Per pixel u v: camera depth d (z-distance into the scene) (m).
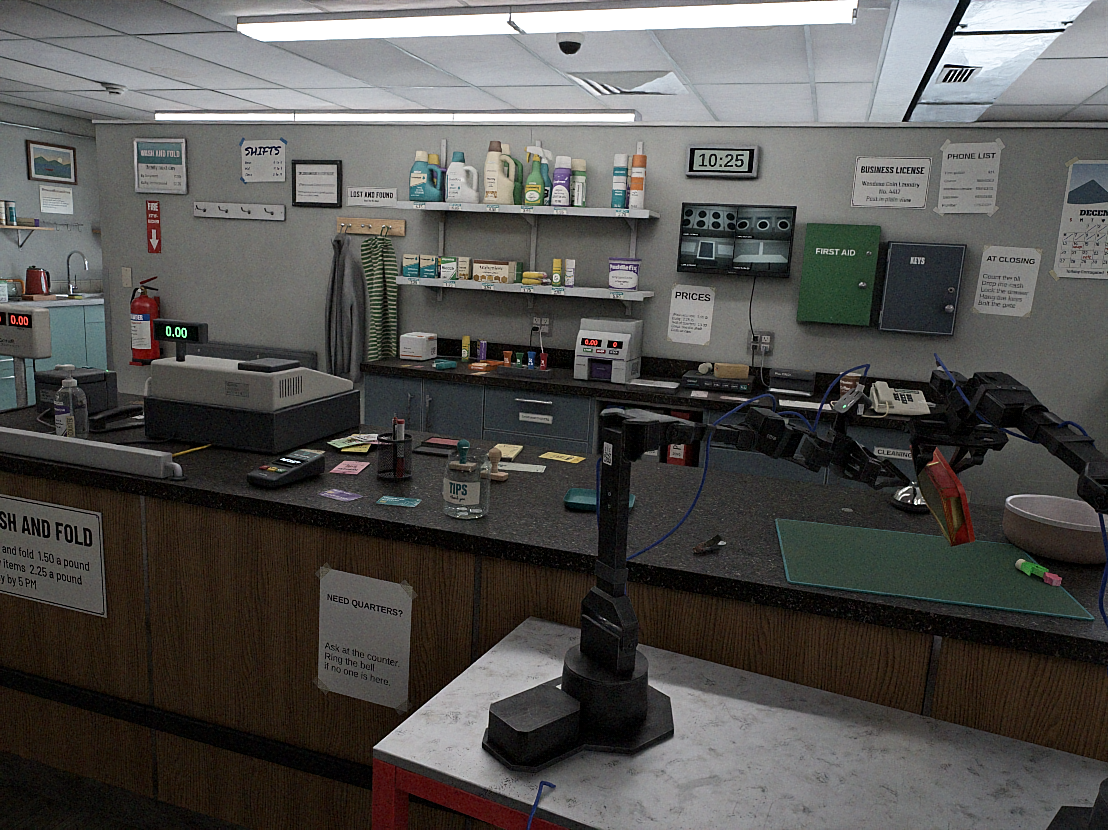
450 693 1.246
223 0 3.209
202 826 1.969
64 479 1.870
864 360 3.660
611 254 3.942
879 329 3.543
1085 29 3.535
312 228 4.436
